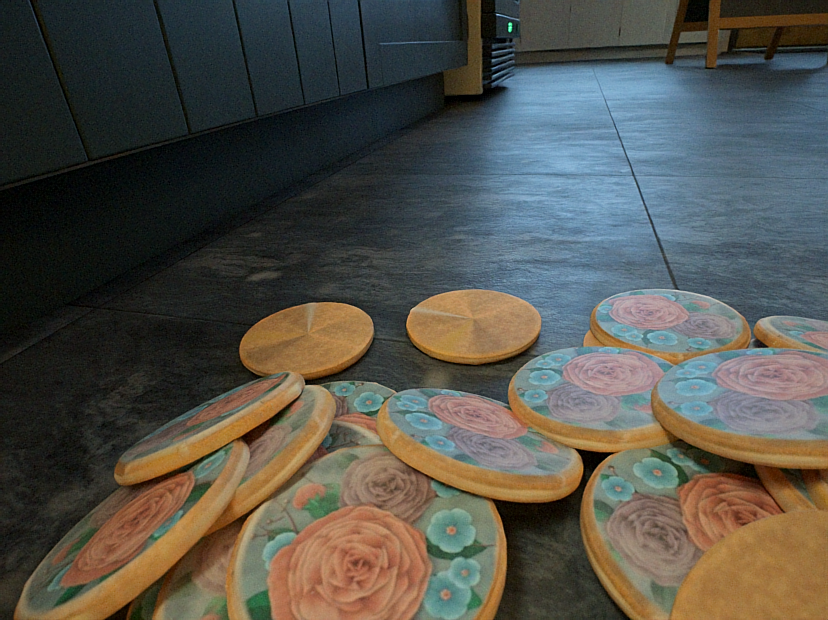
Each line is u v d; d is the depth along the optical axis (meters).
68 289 0.360
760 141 0.702
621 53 3.517
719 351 0.223
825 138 0.697
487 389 0.238
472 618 0.114
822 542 0.111
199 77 0.378
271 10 0.458
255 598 0.121
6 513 0.187
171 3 0.344
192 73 0.370
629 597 0.127
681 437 0.160
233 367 0.270
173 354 0.286
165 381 0.262
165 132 0.351
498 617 0.142
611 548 0.138
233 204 0.534
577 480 0.160
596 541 0.142
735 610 0.111
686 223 0.421
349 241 0.436
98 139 0.300
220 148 0.506
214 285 0.371
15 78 0.250
